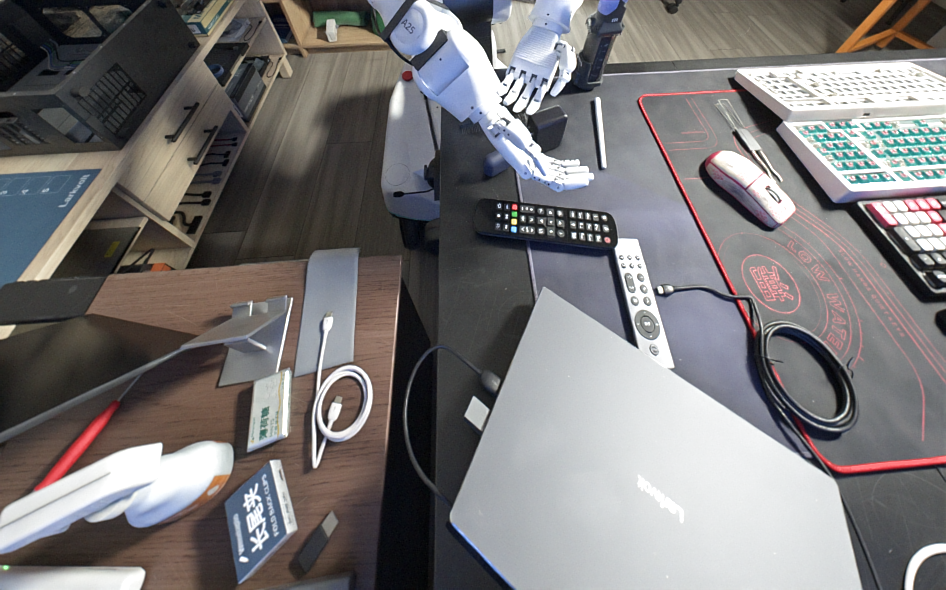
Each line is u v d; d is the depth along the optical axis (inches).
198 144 43.37
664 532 12.06
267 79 62.23
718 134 26.57
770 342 17.75
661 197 23.26
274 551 14.11
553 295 18.22
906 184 22.02
